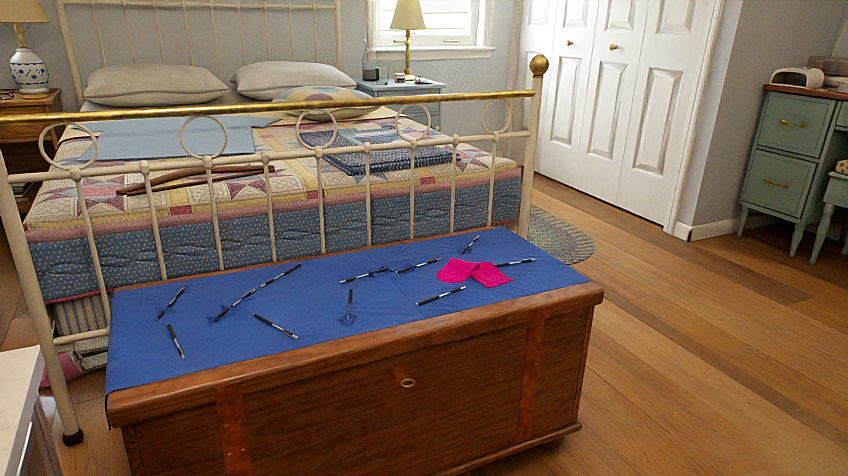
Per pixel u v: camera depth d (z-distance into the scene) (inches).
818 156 97.36
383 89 125.82
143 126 85.91
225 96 118.66
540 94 67.05
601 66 126.84
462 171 69.77
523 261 55.42
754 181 108.16
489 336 47.51
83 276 54.76
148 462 37.93
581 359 53.96
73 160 68.32
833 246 110.40
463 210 71.36
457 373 47.46
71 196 55.88
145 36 116.78
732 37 97.21
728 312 85.55
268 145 78.55
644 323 82.06
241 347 41.15
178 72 105.20
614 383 68.77
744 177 112.07
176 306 46.47
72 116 47.68
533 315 48.04
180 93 104.65
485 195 71.92
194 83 105.38
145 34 116.65
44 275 53.16
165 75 104.01
